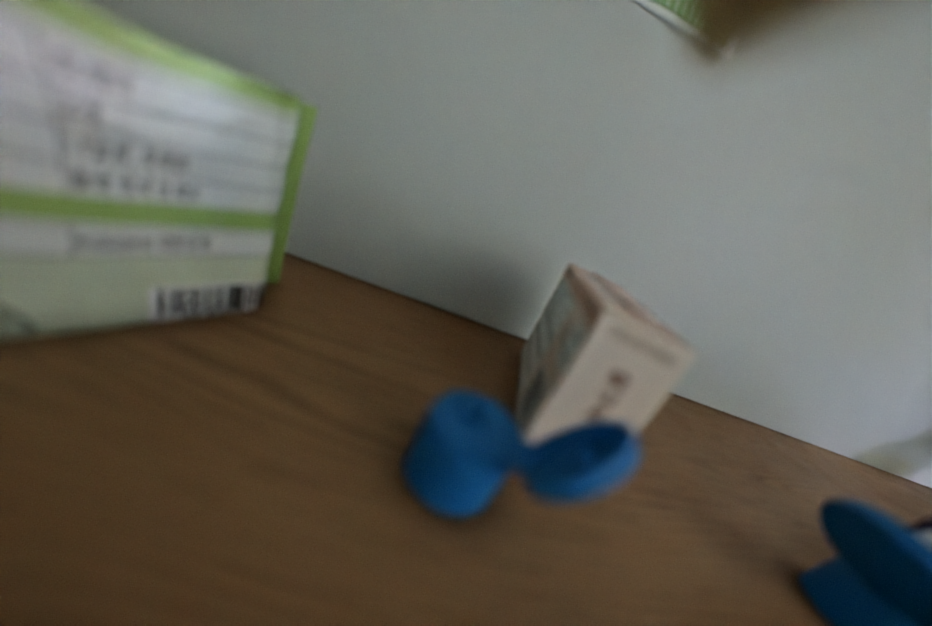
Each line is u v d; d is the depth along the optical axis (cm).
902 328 21.5
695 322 21.3
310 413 9.2
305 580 5.4
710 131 16.3
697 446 16.8
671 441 16.2
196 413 7.5
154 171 7.6
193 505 5.7
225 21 14.1
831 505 8.7
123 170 7.0
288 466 7.5
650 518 10.4
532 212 18.4
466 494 7.6
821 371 23.3
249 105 8.6
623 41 14.6
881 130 15.8
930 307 20.7
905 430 26.4
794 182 17.2
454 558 7.0
